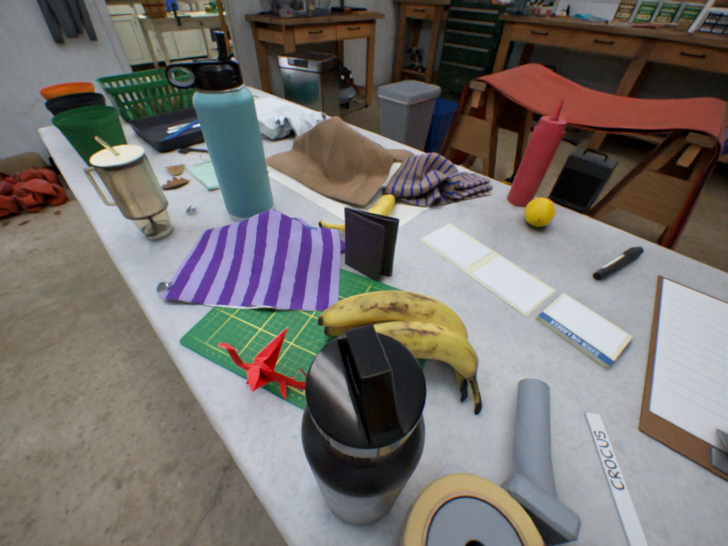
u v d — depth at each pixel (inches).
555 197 81.04
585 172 73.45
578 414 13.55
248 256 18.97
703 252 68.67
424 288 18.91
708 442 12.57
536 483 10.29
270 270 18.27
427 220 24.19
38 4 72.82
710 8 76.78
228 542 31.66
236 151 19.44
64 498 33.80
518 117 82.28
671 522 10.75
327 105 100.56
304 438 6.62
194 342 15.68
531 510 9.68
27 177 74.77
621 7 100.31
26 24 73.08
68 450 37.32
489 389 14.33
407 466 6.20
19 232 68.42
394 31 154.67
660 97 108.65
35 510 32.88
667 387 14.34
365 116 129.65
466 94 66.77
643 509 11.04
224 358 15.07
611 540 10.39
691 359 15.45
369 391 4.54
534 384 12.86
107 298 55.10
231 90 17.60
